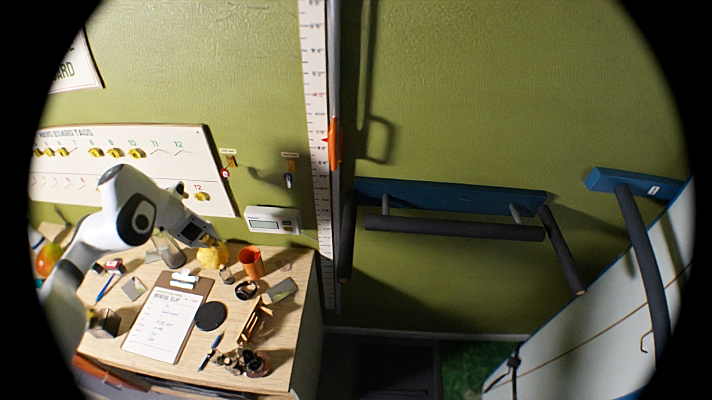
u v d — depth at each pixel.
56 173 0.904
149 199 0.583
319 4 0.539
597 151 0.758
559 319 1.192
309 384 1.264
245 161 0.857
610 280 0.962
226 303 0.991
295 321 0.964
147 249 1.116
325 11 0.556
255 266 0.996
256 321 0.945
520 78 0.634
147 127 0.760
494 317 1.583
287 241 1.145
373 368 1.637
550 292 1.356
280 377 0.843
